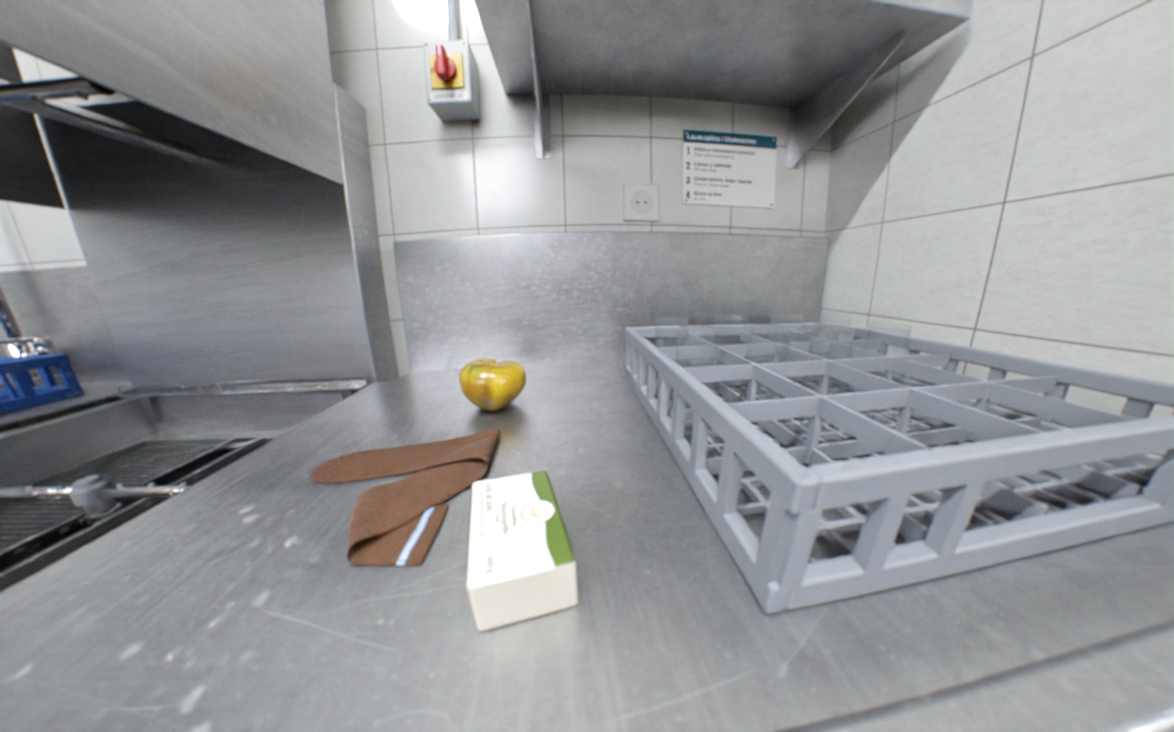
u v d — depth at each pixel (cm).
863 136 60.0
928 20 38.8
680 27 43.6
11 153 43.1
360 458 34.0
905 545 18.0
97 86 25.4
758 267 71.1
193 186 51.6
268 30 36.7
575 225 69.5
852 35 43.0
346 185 54.7
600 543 23.0
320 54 46.2
